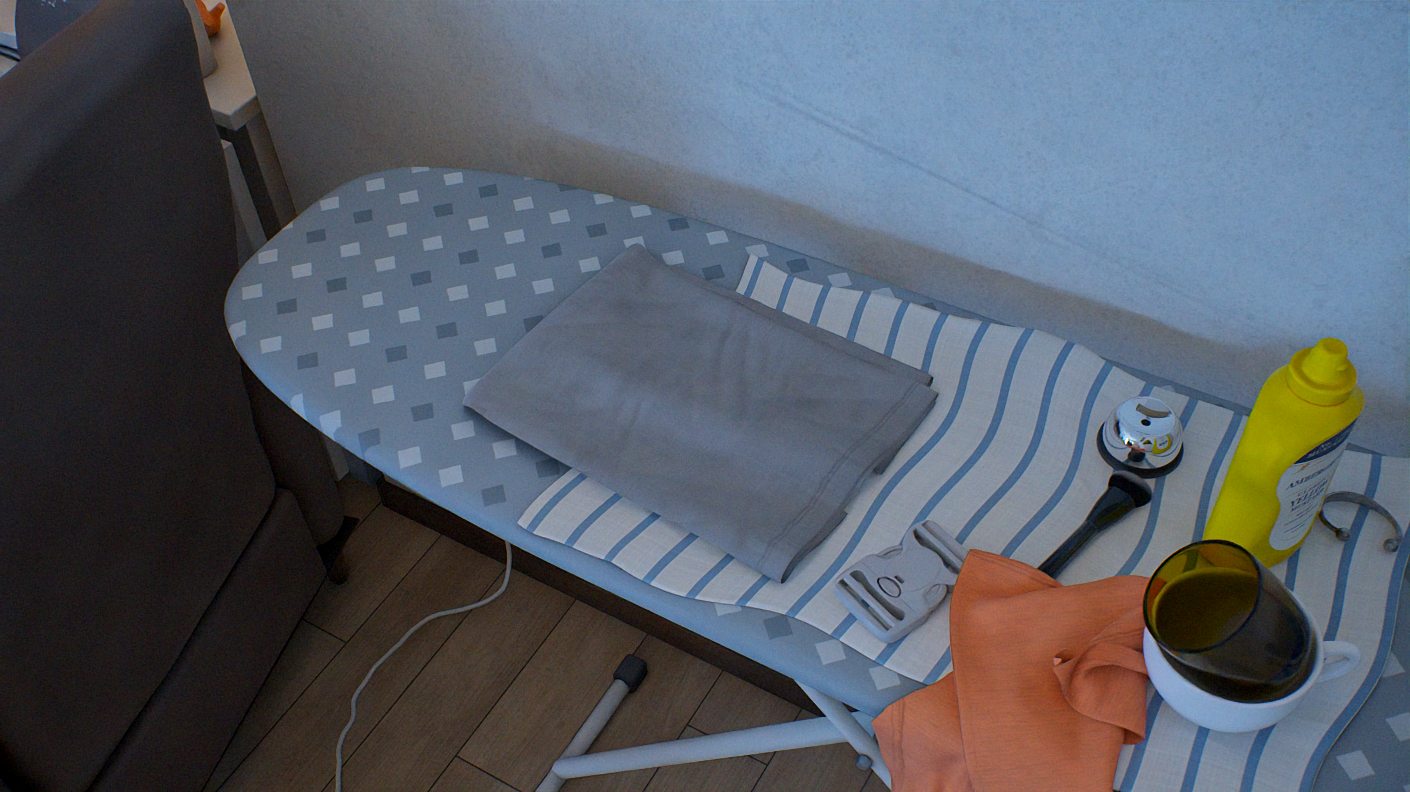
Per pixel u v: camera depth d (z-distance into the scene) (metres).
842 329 1.168
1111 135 1.077
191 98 1.323
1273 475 0.898
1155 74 1.023
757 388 1.111
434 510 2.118
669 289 1.197
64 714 1.442
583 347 1.144
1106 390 1.108
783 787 1.847
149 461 1.418
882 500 1.043
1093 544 1.006
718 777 1.861
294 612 1.898
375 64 1.493
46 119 1.140
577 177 1.443
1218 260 1.102
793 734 1.423
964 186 1.185
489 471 1.080
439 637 2.032
